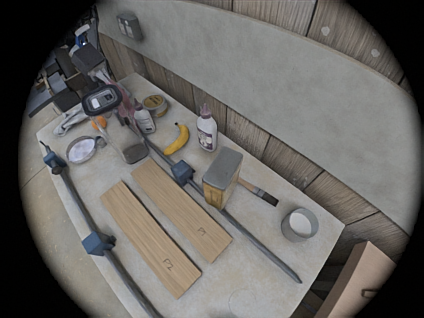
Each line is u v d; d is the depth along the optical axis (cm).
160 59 72.6
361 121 33.2
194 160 65.9
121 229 50.1
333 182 51.6
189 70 63.7
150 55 76.3
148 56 78.2
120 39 87.2
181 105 81.8
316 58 32.0
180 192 56.8
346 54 29.2
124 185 57.7
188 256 48.9
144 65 91.8
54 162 57.3
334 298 43.0
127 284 41.5
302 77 36.7
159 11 53.0
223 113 69.6
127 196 55.7
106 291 107.1
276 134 53.6
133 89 88.4
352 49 27.9
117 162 64.9
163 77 85.5
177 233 52.2
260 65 42.1
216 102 68.2
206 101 72.7
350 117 34.5
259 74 44.1
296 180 63.9
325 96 35.7
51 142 69.8
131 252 48.8
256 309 42.0
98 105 44.3
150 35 65.9
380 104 28.6
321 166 48.7
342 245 67.8
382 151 33.4
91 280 109.8
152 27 61.5
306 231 50.0
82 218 53.3
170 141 70.5
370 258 46.1
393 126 28.9
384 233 47.4
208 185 41.0
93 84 151.9
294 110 43.7
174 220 52.1
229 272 46.9
